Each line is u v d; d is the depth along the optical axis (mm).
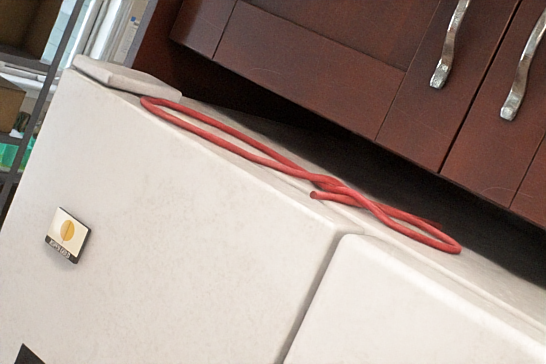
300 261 896
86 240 1062
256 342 916
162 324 990
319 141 1503
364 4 1115
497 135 989
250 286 928
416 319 819
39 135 1136
